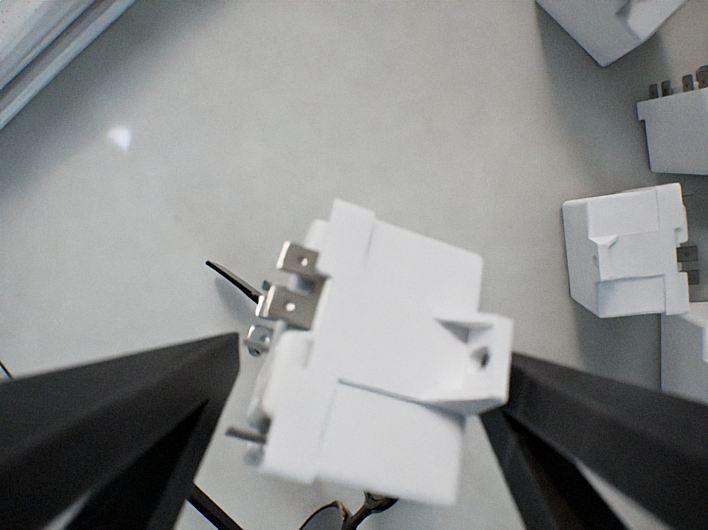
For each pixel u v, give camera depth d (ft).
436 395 0.262
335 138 0.761
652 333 0.750
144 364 0.216
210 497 0.849
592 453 0.189
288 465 0.234
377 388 0.262
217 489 0.846
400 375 0.268
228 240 0.794
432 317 0.288
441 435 0.266
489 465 0.797
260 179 0.778
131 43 0.773
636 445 0.164
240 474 0.838
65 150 0.802
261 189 0.780
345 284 0.280
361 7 0.735
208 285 0.806
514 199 0.746
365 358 0.266
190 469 0.249
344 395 0.259
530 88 0.726
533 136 0.734
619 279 0.604
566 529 0.214
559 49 0.716
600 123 0.723
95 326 0.832
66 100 0.793
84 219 0.813
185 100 0.775
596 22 0.618
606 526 0.216
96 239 0.815
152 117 0.783
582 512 0.222
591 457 0.190
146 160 0.792
